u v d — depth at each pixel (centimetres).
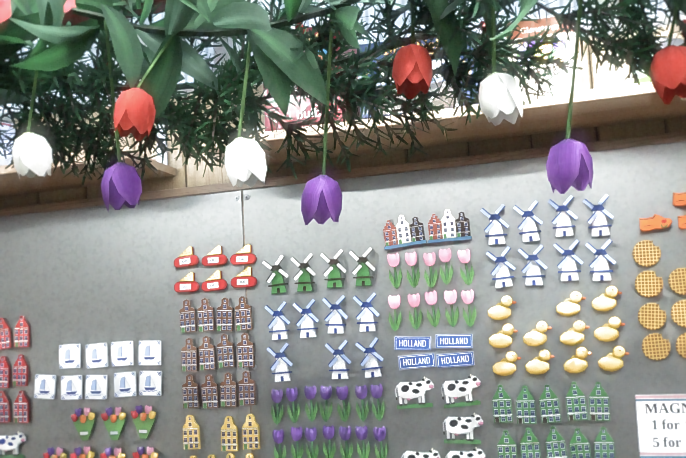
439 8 84.9
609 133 155.9
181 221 176.0
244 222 172.1
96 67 99.8
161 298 175.3
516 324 155.1
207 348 170.3
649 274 148.9
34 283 184.1
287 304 167.6
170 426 171.7
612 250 151.8
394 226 162.9
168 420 171.9
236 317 169.3
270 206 170.9
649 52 87.0
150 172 173.8
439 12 84.9
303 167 171.6
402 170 163.6
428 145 163.6
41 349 181.8
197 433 168.9
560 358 152.3
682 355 146.0
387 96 94.1
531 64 94.8
